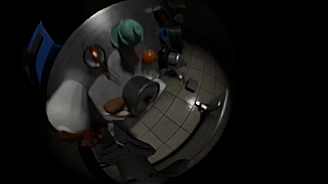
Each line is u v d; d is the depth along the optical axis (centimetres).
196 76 30.2
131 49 26.0
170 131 24.8
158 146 21.8
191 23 29.0
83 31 13.2
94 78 21.8
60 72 13.0
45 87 40.8
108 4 44.9
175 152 11.2
